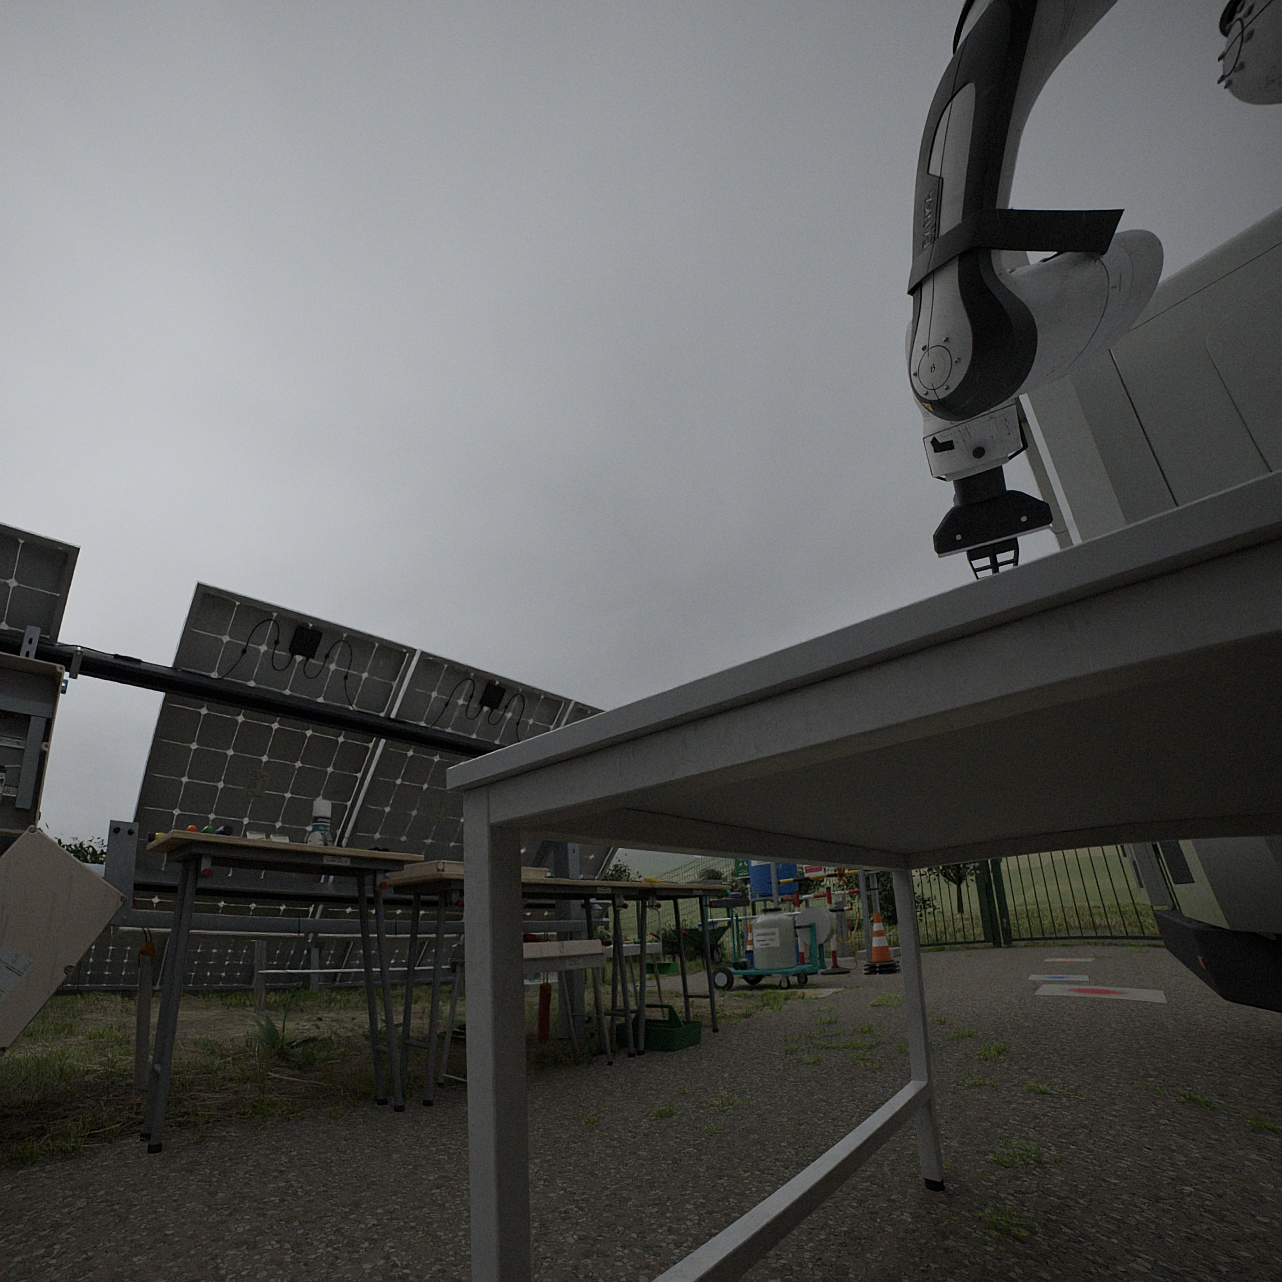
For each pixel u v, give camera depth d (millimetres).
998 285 434
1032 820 855
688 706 356
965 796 632
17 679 1749
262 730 2603
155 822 2499
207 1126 1617
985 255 433
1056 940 6447
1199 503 194
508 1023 462
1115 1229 961
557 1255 958
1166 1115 1433
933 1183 1079
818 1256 890
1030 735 407
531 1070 2401
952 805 684
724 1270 570
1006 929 6614
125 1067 2231
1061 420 1219
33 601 1895
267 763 2683
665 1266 902
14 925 1502
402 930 2645
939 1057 2068
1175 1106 1494
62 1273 904
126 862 1955
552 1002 4773
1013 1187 1076
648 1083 2188
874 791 583
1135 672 210
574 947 2460
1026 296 435
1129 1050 1987
